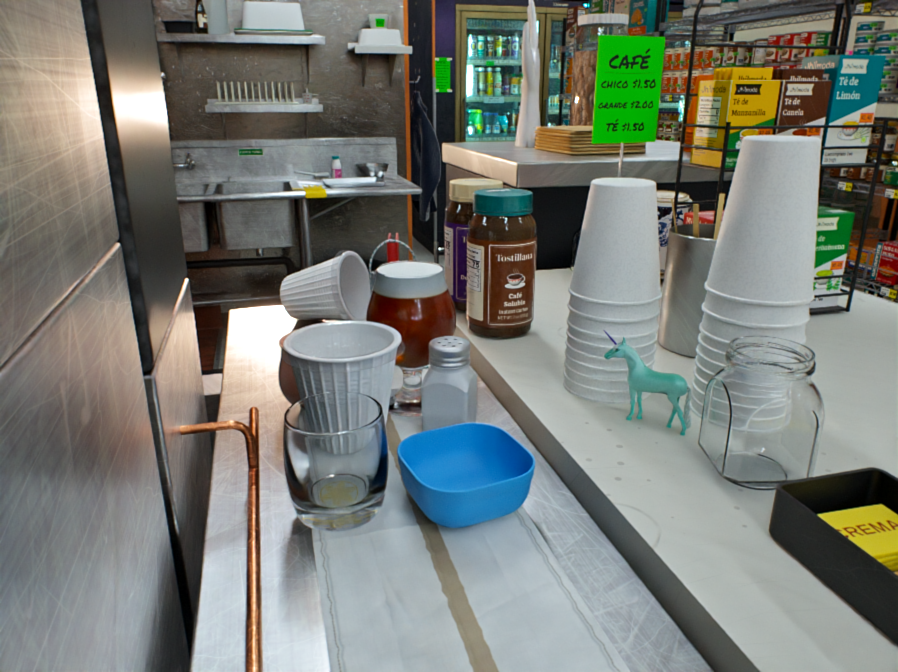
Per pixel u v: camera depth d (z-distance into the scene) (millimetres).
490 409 725
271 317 1024
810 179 556
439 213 6049
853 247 2480
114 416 342
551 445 618
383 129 4136
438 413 642
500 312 832
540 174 1184
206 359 3757
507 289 823
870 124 859
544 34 5792
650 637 421
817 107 846
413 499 563
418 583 466
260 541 498
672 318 797
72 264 293
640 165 1230
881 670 362
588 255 648
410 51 3769
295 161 4012
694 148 881
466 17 5577
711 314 613
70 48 323
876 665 365
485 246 811
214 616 438
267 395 759
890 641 381
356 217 4264
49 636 227
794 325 584
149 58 572
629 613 441
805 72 836
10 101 237
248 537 497
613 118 882
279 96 3710
